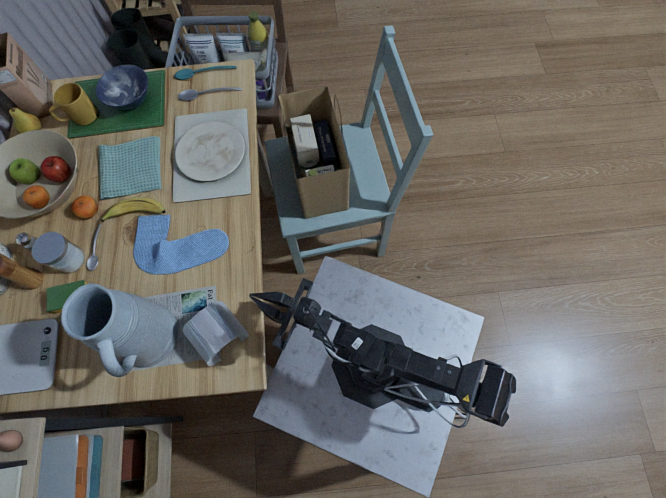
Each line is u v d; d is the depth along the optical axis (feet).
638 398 5.419
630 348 5.647
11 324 3.392
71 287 3.451
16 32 4.466
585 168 6.644
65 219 3.786
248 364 3.299
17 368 3.266
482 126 6.965
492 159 6.737
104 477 3.768
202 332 3.140
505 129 6.935
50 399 3.235
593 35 7.628
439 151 6.811
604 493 5.044
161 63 7.182
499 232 6.290
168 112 4.179
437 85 7.286
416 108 3.694
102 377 3.287
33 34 4.770
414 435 3.520
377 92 4.614
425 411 3.585
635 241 6.189
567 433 5.296
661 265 6.049
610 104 7.073
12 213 3.637
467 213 6.412
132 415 5.495
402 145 6.867
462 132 6.931
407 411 3.588
